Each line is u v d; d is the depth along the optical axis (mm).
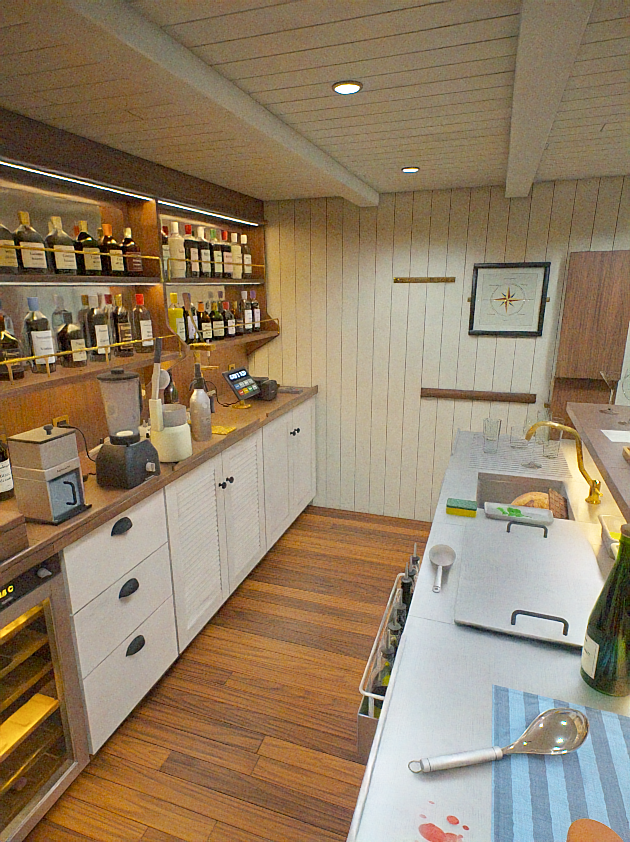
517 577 1273
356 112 1667
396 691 947
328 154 2199
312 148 2033
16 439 1524
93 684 1705
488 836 703
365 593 2792
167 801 1690
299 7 1039
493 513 1662
